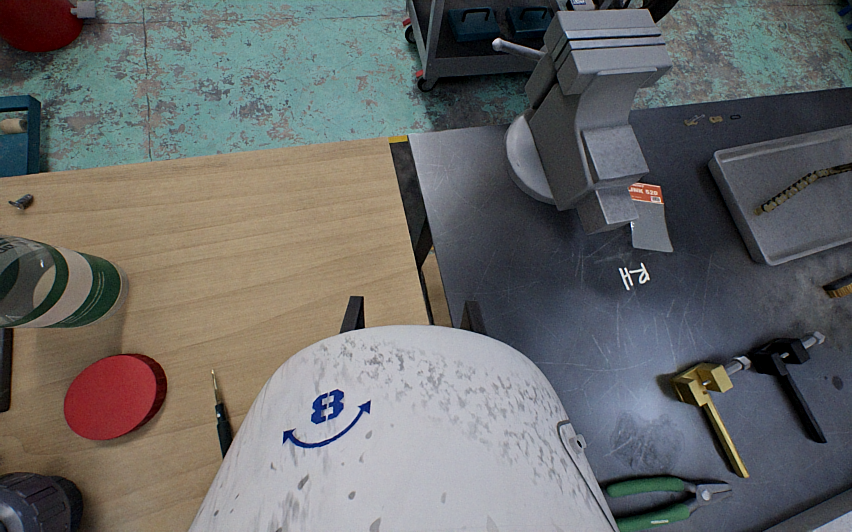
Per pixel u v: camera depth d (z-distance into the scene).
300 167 0.411
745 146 0.518
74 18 1.307
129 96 1.301
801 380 0.457
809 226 0.527
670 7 1.459
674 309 0.451
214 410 0.331
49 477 0.292
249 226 0.383
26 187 0.353
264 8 1.509
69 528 0.267
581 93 0.345
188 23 1.425
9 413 0.304
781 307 0.483
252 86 1.402
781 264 0.503
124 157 1.240
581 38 0.323
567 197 0.402
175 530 0.303
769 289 0.487
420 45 1.360
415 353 0.058
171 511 0.306
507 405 0.053
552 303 0.423
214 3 1.471
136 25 1.382
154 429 0.319
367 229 0.406
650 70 0.329
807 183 0.527
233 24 1.461
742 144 0.553
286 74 1.444
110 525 0.296
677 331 0.443
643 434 0.400
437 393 0.051
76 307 0.291
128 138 1.260
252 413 0.057
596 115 0.363
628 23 0.339
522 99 1.632
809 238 0.521
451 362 0.057
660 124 0.533
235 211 0.384
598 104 0.355
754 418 0.431
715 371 0.405
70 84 1.274
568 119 0.372
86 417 0.300
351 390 0.051
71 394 0.302
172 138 1.288
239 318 0.356
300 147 0.418
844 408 0.458
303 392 0.053
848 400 0.462
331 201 0.407
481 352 0.062
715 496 0.385
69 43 1.313
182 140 1.293
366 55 1.540
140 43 1.364
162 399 0.325
